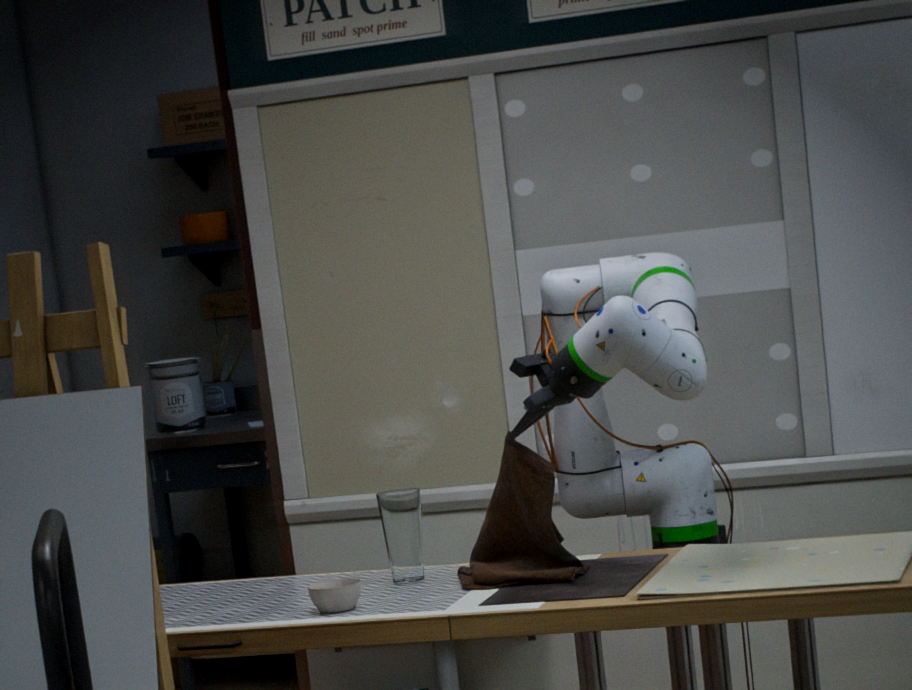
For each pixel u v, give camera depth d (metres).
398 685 6.148
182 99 8.092
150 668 3.703
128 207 8.484
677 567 4.346
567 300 4.614
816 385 5.661
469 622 4.196
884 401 5.633
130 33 8.343
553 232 5.777
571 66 5.679
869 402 5.644
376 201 5.890
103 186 8.494
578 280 4.611
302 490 6.098
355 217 5.914
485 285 5.855
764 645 5.844
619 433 5.836
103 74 8.404
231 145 6.072
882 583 4.003
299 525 6.133
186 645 4.366
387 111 5.833
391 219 5.888
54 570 2.657
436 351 5.927
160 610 3.734
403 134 5.834
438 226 5.857
